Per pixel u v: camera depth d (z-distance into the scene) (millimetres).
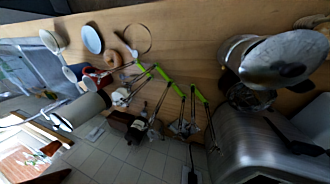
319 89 211
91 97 466
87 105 439
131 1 975
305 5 161
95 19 311
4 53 733
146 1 930
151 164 418
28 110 758
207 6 204
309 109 220
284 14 174
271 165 148
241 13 192
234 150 195
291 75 94
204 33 230
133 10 258
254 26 195
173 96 368
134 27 281
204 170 396
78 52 425
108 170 401
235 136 205
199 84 304
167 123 472
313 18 151
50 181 336
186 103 363
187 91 334
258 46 109
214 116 319
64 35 399
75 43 401
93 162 428
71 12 1274
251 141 178
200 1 203
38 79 772
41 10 1025
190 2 210
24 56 628
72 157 448
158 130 418
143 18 259
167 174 386
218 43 231
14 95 947
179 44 262
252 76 122
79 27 350
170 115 433
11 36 555
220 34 221
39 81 787
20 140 694
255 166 159
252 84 129
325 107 196
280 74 100
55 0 1112
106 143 506
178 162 423
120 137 536
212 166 275
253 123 205
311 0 157
